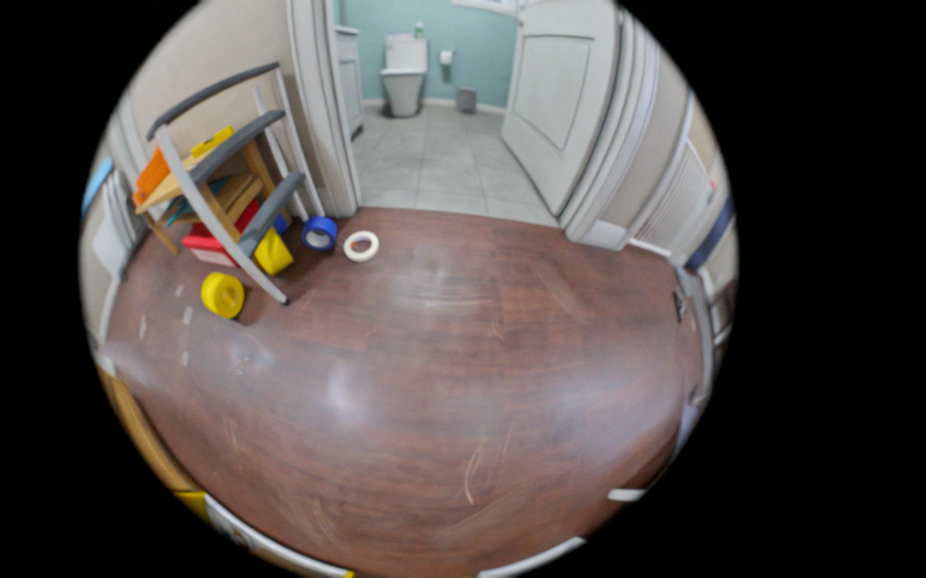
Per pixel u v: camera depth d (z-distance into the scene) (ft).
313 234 2.257
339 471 0.989
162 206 3.315
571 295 1.863
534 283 1.981
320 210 2.421
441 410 1.340
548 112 2.207
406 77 3.922
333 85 1.394
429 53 4.522
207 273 2.103
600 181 1.585
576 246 2.280
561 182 2.286
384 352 1.638
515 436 1.129
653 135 0.721
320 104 1.403
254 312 1.811
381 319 1.814
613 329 1.540
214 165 0.816
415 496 0.866
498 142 4.161
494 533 0.451
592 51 0.732
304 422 1.231
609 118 1.131
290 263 2.187
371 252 2.179
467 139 4.141
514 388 1.391
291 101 1.370
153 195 1.069
